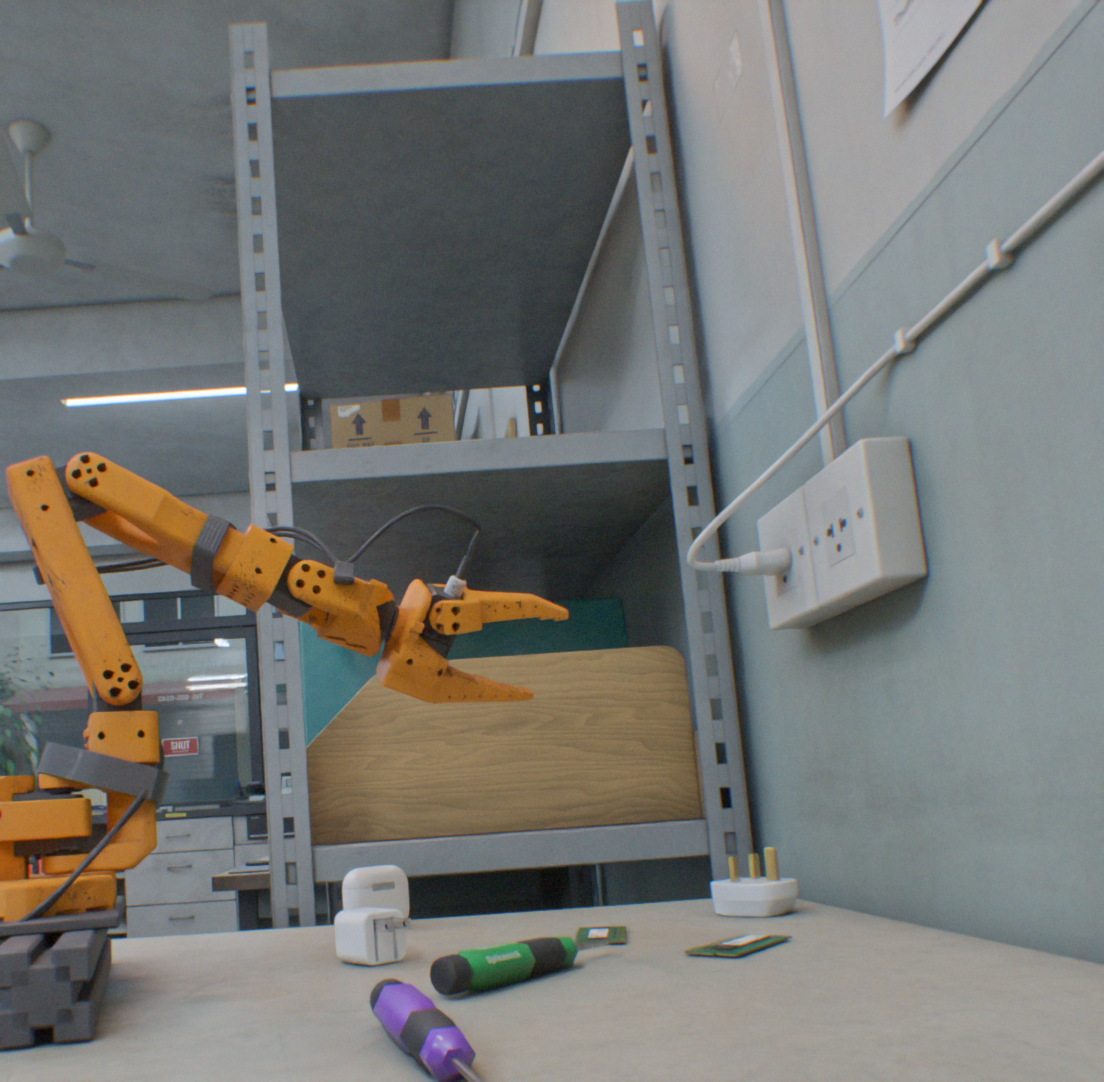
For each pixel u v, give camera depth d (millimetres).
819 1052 324
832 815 716
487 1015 419
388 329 1423
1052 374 452
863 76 598
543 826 904
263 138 935
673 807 906
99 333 4140
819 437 696
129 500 551
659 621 1129
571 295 1360
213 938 759
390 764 912
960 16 493
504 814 905
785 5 695
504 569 1282
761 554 688
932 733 576
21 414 5202
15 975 412
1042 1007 359
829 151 649
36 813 524
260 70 944
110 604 539
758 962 497
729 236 836
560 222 1183
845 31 615
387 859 850
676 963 512
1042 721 477
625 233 1156
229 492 6689
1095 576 434
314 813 906
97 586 538
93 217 3556
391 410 2749
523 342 1492
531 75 946
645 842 852
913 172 553
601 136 1031
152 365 4121
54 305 4139
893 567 568
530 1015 413
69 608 532
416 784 909
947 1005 375
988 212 489
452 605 597
